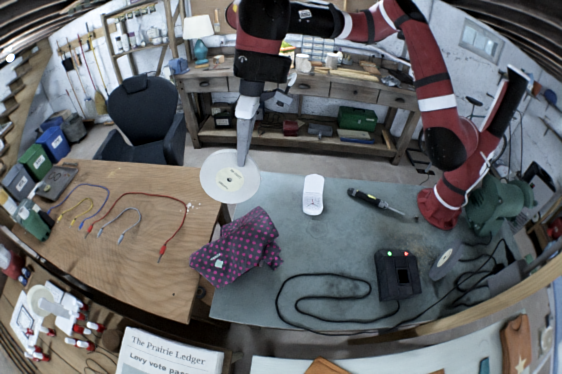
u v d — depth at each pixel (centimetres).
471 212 57.3
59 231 59.6
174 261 57.3
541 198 83.7
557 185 105.6
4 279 41.6
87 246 57.3
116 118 143.8
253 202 73.5
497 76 152.5
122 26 171.4
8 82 144.7
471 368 29.6
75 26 162.6
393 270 48.6
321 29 45.7
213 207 71.8
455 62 164.4
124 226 64.6
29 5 38.3
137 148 161.4
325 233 64.9
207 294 106.8
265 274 55.8
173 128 134.9
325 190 77.3
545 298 71.1
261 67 34.0
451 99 38.0
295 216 69.5
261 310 48.7
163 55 207.6
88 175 82.5
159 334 47.5
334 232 65.0
